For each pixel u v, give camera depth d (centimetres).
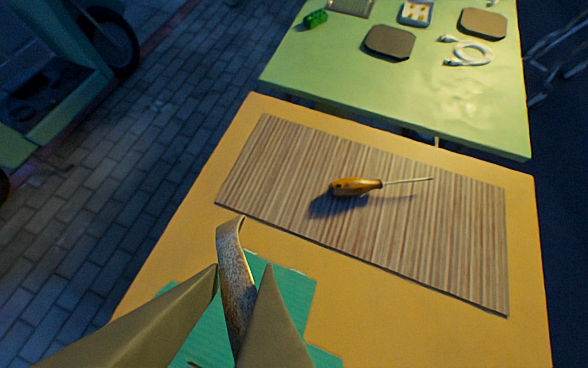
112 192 116.3
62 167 122.2
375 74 50.4
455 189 38.2
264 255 33.6
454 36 56.6
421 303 31.1
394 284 32.1
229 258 12.5
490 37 55.6
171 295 8.7
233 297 11.2
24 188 116.7
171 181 119.5
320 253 33.8
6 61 142.9
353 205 36.8
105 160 124.6
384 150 41.8
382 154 41.1
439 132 43.9
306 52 53.3
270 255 33.6
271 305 7.8
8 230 107.5
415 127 44.9
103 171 121.5
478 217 36.2
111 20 129.2
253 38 171.3
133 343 6.0
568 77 152.6
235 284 11.6
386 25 56.6
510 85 49.4
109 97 144.3
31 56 152.8
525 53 163.9
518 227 35.8
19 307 93.9
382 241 34.4
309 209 36.4
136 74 153.3
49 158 124.5
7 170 121.0
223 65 158.1
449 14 60.6
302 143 41.9
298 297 31.0
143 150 127.3
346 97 47.3
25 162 123.5
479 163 40.8
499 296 31.3
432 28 57.9
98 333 6.3
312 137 42.5
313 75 50.1
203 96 145.3
